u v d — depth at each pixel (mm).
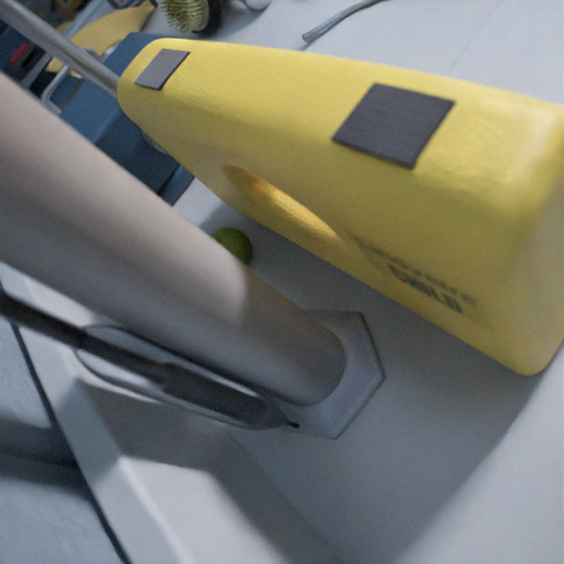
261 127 136
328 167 119
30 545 103
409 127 104
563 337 159
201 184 322
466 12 267
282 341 162
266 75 143
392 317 210
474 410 175
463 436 173
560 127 88
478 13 262
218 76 158
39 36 209
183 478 150
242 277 146
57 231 95
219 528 135
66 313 210
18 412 154
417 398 189
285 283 248
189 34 446
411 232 107
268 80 142
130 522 122
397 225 110
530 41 233
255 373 164
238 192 211
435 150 99
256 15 394
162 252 117
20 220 89
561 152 87
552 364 167
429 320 185
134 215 110
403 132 104
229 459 193
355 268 191
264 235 271
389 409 193
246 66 152
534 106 92
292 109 129
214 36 415
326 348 188
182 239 124
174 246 121
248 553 132
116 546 128
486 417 172
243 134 143
